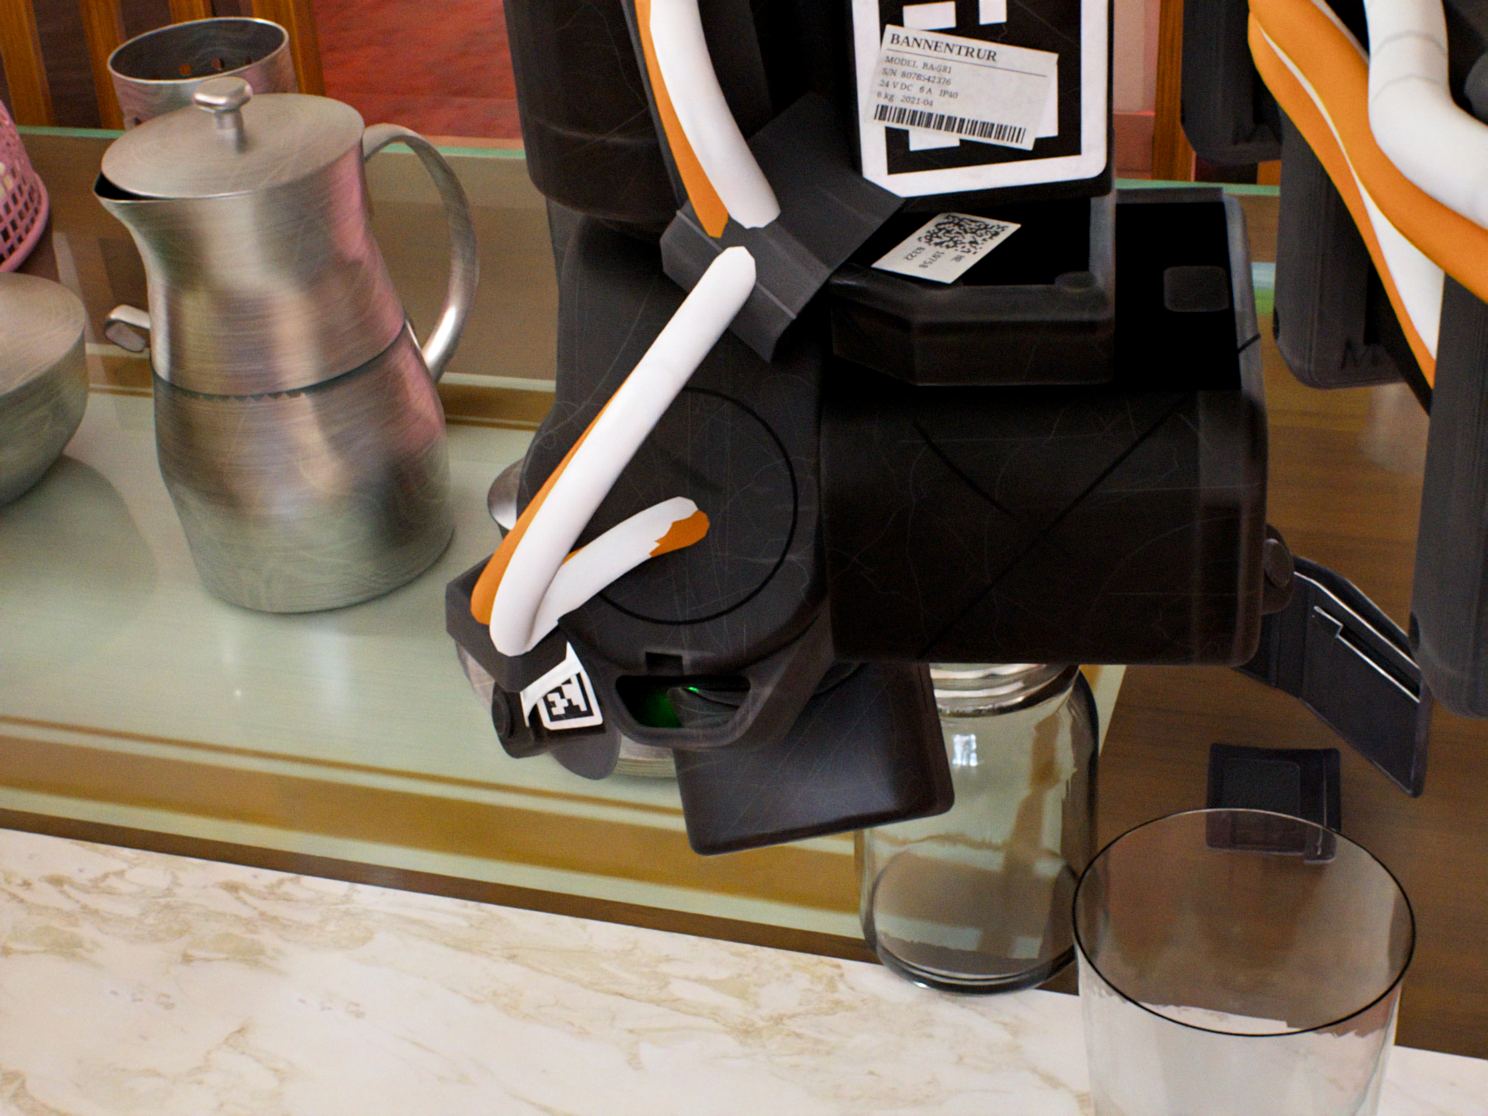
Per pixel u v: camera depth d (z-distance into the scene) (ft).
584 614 0.954
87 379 3.428
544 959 2.462
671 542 0.939
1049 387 0.860
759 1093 2.270
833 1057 2.303
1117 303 0.914
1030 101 0.875
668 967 2.435
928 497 0.854
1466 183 0.482
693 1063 2.312
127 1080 2.359
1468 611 0.564
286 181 2.764
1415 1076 2.219
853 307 0.874
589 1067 2.320
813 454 0.945
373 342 2.955
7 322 3.330
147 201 2.758
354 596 3.079
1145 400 0.847
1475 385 0.532
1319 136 0.635
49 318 3.365
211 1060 2.373
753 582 0.944
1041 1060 2.277
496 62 11.974
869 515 0.861
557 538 0.867
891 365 0.874
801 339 0.950
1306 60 0.595
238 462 2.941
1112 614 0.873
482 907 2.542
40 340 3.308
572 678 1.748
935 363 0.862
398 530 3.064
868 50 0.860
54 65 7.776
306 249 2.837
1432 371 0.593
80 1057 2.393
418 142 3.045
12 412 3.236
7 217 4.117
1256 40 0.661
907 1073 2.277
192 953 2.517
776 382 0.950
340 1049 2.371
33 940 2.558
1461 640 0.570
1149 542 0.852
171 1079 2.355
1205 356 0.870
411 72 11.951
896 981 2.389
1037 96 0.874
